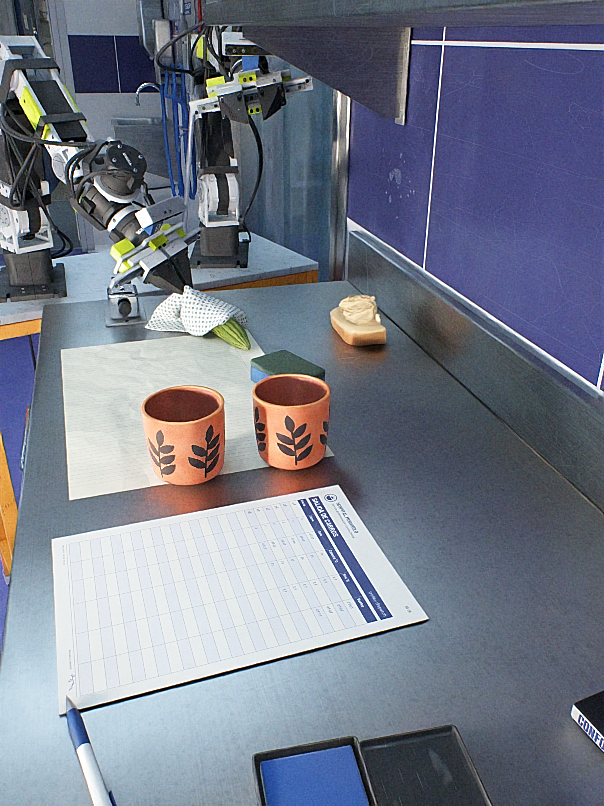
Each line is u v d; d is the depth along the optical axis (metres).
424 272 1.148
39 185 1.337
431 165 1.080
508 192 0.887
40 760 0.480
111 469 0.799
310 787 0.450
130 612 0.603
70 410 0.924
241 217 1.569
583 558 0.671
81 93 4.461
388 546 0.685
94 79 4.446
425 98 1.073
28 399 2.910
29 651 0.564
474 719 0.512
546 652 0.568
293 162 3.177
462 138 0.980
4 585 1.930
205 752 0.486
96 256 1.624
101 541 0.685
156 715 0.512
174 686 0.535
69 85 4.417
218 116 1.515
